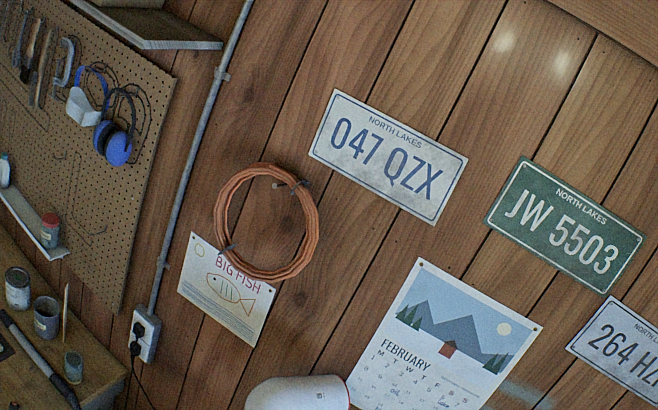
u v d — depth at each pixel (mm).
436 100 929
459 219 952
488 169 917
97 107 1207
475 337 980
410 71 936
